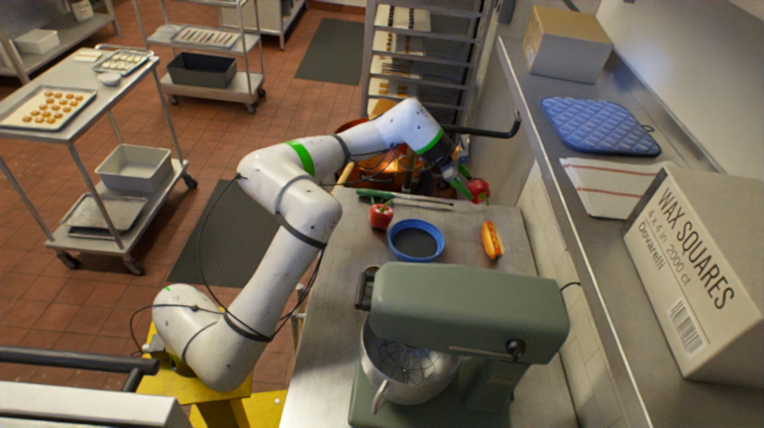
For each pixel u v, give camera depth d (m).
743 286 0.367
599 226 0.577
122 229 2.121
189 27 3.346
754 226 0.431
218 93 3.354
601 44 0.869
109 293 2.132
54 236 2.103
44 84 1.835
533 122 0.773
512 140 1.742
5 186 2.595
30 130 1.631
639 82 0.888
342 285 1.205
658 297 0.474
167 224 2.512
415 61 2.697
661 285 0.472
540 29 0.894
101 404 0.470
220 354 0.906
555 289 0.768
